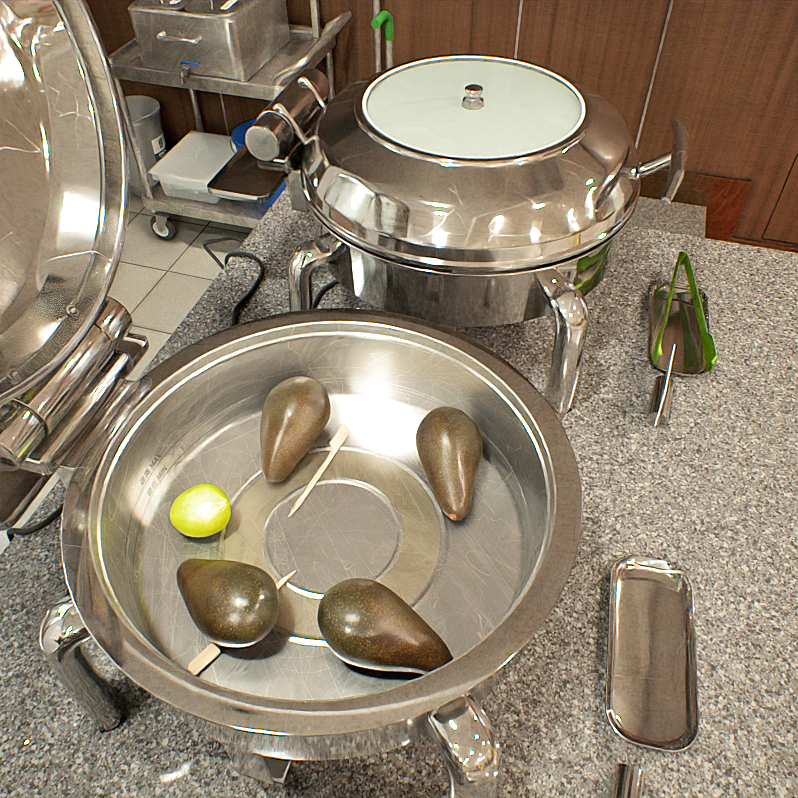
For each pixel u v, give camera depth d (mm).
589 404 964
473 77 937
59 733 685
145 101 2894
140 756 671
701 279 1142
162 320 2487
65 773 661
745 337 1051
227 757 670
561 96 901
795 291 1121
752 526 835
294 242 1216
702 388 983
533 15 2293
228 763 666
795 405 961
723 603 770
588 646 739
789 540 822
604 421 944
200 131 2895
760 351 1031
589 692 708
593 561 805
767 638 744
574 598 775
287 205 1292
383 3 2404
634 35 2246
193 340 1054
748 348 1035
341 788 652
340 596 580
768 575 792
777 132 2318
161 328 2459
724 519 841
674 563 803
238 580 583
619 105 2406
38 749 675
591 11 2235
